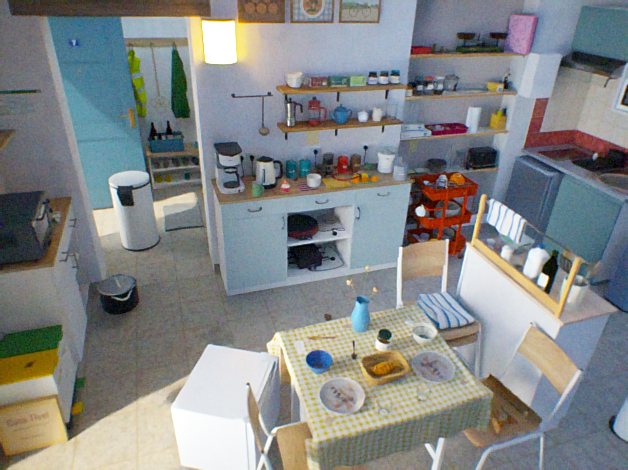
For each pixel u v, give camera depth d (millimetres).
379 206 3907
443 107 4381
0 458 2568
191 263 4307
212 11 3198
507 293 2690
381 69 3805
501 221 2715
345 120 3739
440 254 3086
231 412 2314
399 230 4106
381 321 2531
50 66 3046
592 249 4045
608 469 2630
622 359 3400
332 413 1998
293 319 3666
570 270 2255
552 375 2345
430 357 2295
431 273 3141
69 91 4520
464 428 2199
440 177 4299
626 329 3693
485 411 2146
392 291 4031
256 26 3337
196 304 3789
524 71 4270
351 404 2032
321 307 3808
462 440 2763
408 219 4785
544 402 2660
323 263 4183
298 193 3586
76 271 3726
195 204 5328
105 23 4364
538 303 2450
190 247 4550
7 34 2888
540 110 4540
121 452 2623
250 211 3491
